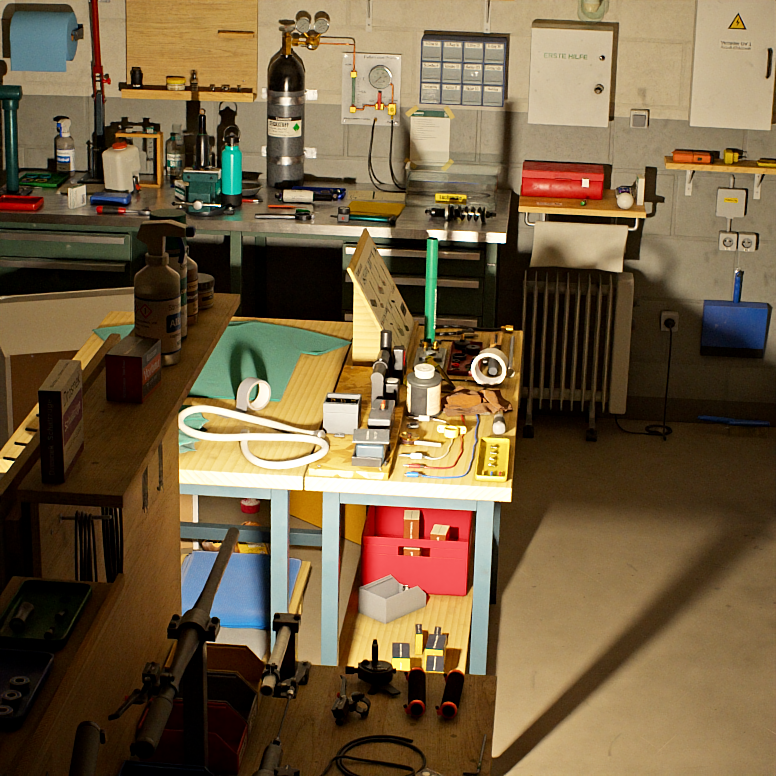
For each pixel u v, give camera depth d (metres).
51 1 7.077
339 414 4.655
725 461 7.016
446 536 5.492
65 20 6.918
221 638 5.209
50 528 2.450
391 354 5.169
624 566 6.097
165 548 3.256
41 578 2.365
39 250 6.735
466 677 3.427
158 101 7.170
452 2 6.956
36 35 6.915
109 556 2.730
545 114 6.932
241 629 5.272
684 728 5.086
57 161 7.198
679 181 7.101
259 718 3.261
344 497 4.487
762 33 6.775
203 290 3.133
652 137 7.056
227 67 7.065
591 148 7.089
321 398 4.974
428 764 3.128
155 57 7.074
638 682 5.337
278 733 3.059
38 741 1.954
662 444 7.171
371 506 5.561
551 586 5.940
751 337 7.229
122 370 2.686
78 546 2.611
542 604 5.814
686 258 7.195
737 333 7.226
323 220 6.631
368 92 7.073
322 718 3.268
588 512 6.520
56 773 2.533
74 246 6.719
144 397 2.703
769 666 5.442
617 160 7.096
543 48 6.853
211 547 6.034
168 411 2.669
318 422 4.800
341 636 5.088
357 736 3.211
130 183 6.917
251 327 5.536
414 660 4.965
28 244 6.731
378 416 4.635
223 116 7.168
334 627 4.601
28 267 6.723
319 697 3.340
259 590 5.535
